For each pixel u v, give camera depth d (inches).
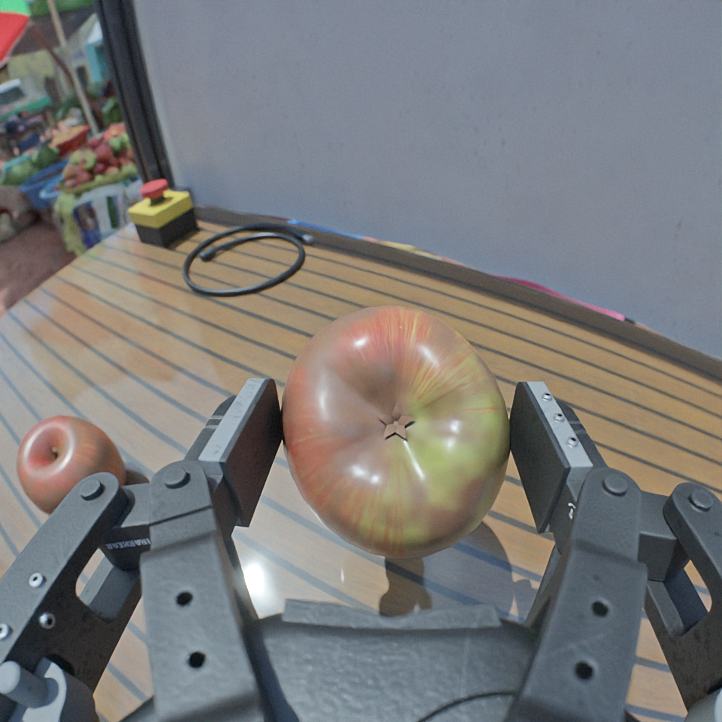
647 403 11.55
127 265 17.40
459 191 14.58
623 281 13.75
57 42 129.52
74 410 11.15
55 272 74.41
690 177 9.74
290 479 9.87
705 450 10.17
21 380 12.03
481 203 14.35
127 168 54.63
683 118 8.63
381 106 13.33
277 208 19.85
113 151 56.85
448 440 3.49
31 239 90.16
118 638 2.22
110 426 10.78
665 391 11.91
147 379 12.15
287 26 11.96
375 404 3.83
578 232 13.32
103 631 2.08
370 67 12.26
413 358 3.73
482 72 10.76
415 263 16.83
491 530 8.93
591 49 8.66
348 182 16.51
